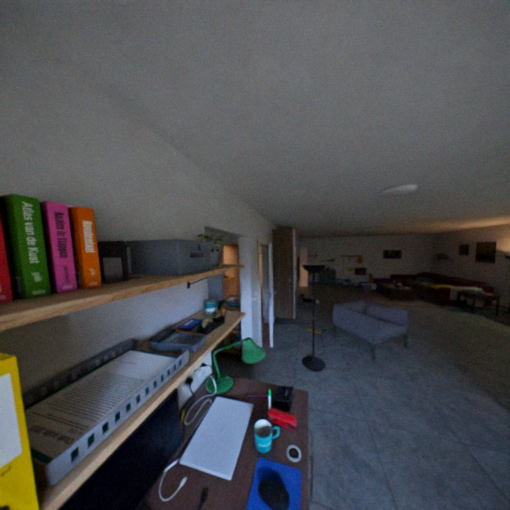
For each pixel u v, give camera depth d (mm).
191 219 1050
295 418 845
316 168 1171
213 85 578
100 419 379
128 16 406
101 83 565
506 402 1593
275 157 1026
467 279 4615
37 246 313
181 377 534
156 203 808
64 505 365
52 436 345
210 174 1238
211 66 518
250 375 1989
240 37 449
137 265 627
